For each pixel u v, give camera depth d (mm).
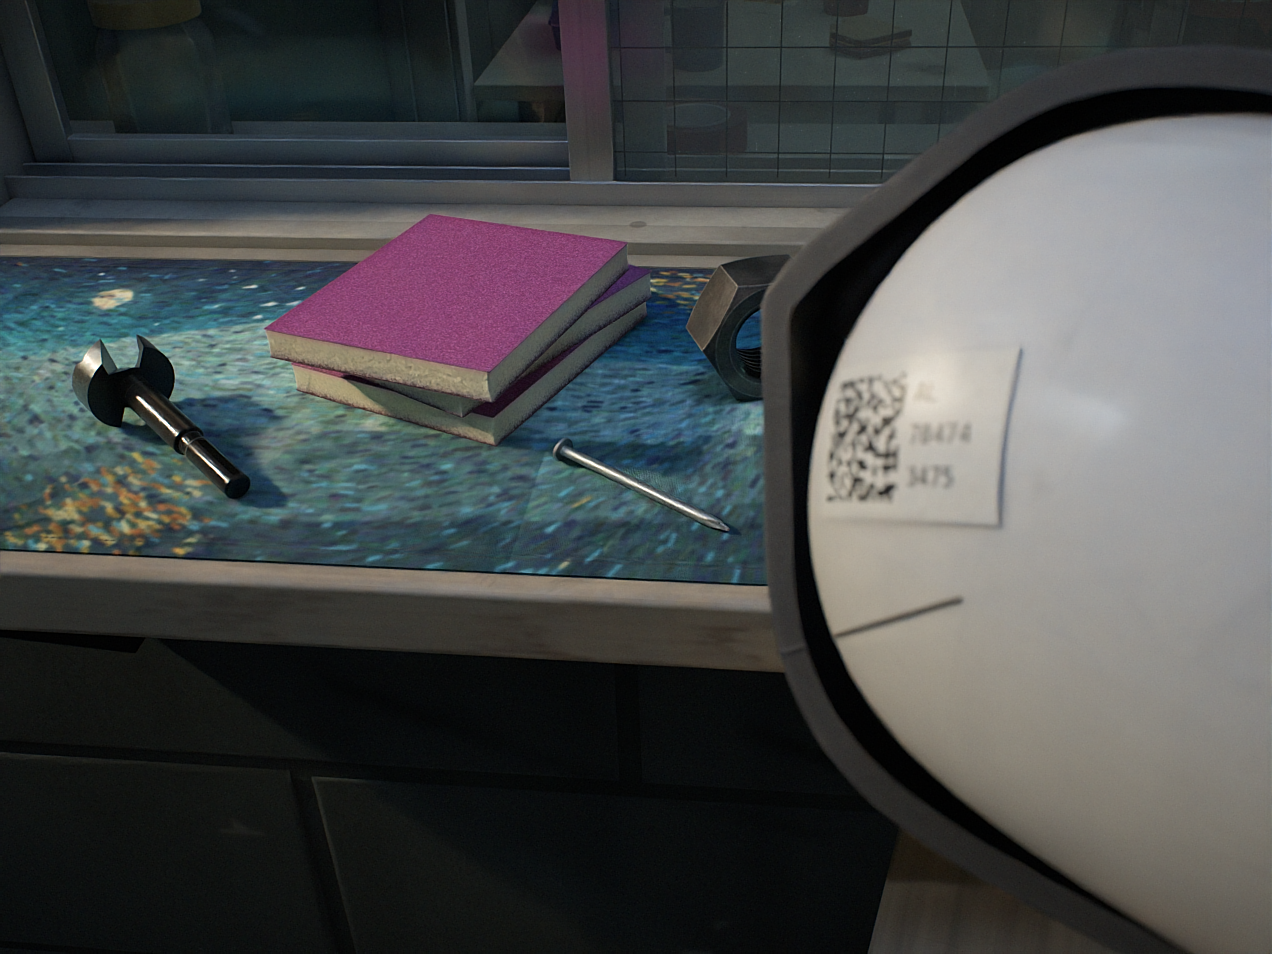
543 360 497
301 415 497
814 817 809
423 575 411
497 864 872
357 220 645
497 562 414
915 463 110
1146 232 103
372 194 662
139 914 952
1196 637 92
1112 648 97
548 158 670
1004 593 103
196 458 454
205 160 694
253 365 533
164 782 863
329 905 921
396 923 922
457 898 898
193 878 919
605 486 449
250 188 669
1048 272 106
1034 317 105
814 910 859
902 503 111
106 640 732
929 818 131
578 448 470
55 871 934
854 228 136
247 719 819
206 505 447
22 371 536
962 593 107
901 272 124
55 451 481
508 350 457
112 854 914
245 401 508
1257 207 100
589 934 903
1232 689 91
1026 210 113
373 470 462
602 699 773
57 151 701
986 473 104
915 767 148
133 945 975
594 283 512
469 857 871
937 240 121
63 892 947
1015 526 102
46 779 876
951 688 111
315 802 859
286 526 435
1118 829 103
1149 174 109
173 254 637
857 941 872
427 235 548
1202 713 93
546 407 496
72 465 472
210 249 641
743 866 843
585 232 622
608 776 810
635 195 646
